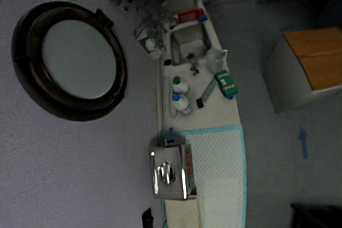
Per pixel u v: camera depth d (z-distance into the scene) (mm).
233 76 1571
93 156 320
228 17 1807
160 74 912
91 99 324
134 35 615
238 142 621
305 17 1154
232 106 681
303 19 1171
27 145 151
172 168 529
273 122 1233
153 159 553
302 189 864
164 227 585
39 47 168
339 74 440
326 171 762
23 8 120
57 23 203
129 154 486
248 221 1045
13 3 99
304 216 629
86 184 271
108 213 306
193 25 940
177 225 526
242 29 1648
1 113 109
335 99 849
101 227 260
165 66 943
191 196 560
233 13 1783
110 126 412
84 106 295
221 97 719
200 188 641
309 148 945
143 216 457
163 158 539
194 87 805
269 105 1294
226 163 621
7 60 115
